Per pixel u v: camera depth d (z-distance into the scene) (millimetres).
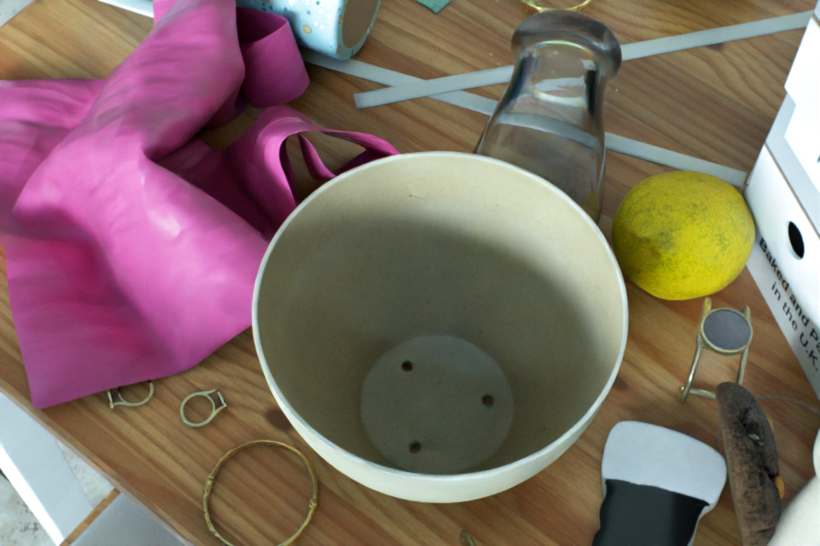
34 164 811
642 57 858
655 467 701
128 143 712
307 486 708
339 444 683
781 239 707
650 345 750
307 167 794
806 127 669
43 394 720
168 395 736
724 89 844
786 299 737
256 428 725
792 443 719
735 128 828
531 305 717
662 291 719
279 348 666
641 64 855
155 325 753
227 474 711
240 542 692
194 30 762
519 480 612
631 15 877
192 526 696
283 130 745
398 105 839
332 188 666
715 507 700
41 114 824
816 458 586
